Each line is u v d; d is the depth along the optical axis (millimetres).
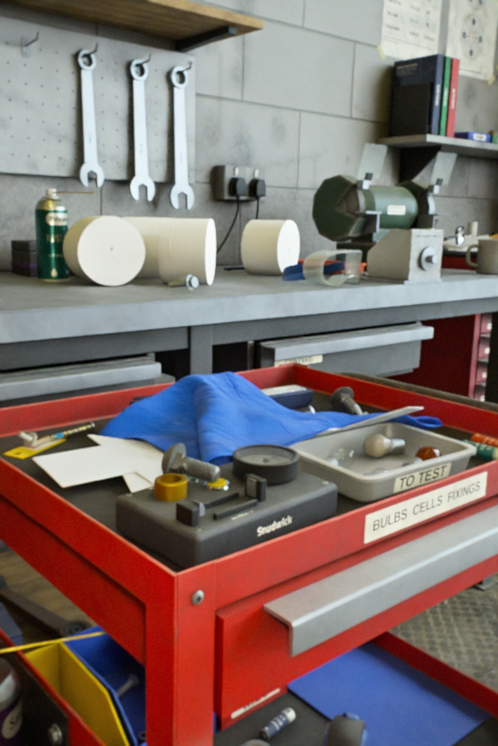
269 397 862
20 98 1615
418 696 885
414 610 593
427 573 544
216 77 1962
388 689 896
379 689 895
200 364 1301
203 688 454
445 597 621
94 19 1679
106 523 568
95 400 850
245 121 2050
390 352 1620
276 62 2085
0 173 1634
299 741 808
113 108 1762
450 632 1880
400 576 521
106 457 681
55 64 1653
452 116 2355
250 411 759
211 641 451
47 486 642
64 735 565
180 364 1309
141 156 1810
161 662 445
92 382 1106
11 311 1025
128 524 530
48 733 575
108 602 558
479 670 1727
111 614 556
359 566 530
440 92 2295
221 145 2010
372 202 1918
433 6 2476
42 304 1103
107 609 560
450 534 588
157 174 1872
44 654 843
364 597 497
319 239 2320
